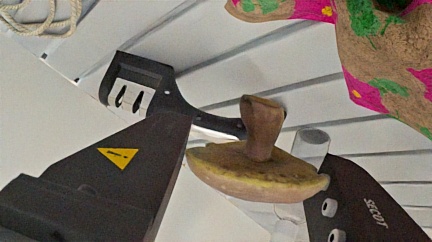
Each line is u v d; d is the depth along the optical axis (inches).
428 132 6.37
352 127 11.21
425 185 11.47
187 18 10.95
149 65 14.05
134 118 20.30
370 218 3.35
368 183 3.98
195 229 23.46
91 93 20.07
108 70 14.39
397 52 4.85
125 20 12.62
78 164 3.85
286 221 11.54
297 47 9.57
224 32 10.67
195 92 14.69
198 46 11.93
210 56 12.09
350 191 3.78
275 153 5.28
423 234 3.15
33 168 18.63
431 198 11.88
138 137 4.50
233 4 8.53
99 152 4.08
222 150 5.20
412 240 3.06
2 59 18.18
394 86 6.19
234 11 8.70
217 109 15.01
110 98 14.27
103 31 13.94
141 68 14.07
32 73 18.91
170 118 5.10
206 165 4.44
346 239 3.31
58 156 19.32
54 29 15.59
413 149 10.27
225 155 4.86
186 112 13.13
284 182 3.93
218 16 10.18
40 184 3.07
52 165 3.80
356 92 7.75
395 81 5.95
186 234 23.08
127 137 4.48
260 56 10.76
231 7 8.65
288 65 10.42
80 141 19.97
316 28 8.59
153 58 13.98
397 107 6.82
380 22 4.85
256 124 4.59
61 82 19.66
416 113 6.28
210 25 10.71
